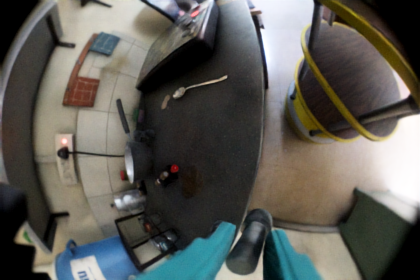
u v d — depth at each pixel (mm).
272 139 781
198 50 138
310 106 302
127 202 296
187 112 198
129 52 265
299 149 637
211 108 164
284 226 583
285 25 448
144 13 186
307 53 136
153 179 299
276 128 757
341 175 347
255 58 115
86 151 214
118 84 288
